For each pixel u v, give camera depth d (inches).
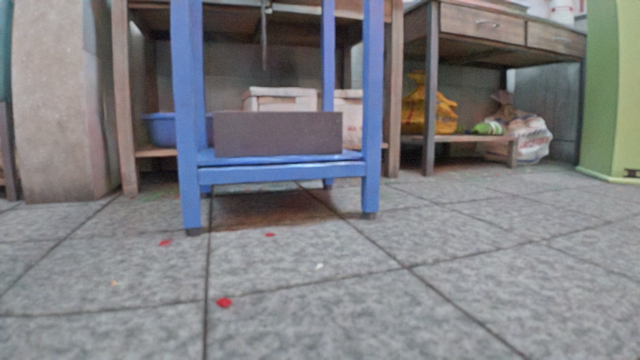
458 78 76.19
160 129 41.89
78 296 15.36
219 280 17.80
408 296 16.06
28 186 32.96
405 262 20.05
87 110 34.22
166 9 37.20
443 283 17.29
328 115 28.56
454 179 49.04
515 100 82.18
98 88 37.82
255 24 48.28
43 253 20.47
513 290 16.16
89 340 12.06
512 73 81.46
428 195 38.16
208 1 37.44
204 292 16.72
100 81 38.53
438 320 13.96
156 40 53.33
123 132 37.22
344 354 11.96
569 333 12.23
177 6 21.44
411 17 51.08
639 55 40.38
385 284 17.32
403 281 17.62
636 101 41.81
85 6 32.69
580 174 52.68
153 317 14.07
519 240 23.21
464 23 47.42
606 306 13.78
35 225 26.30
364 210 28.60
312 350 12.20
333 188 42.52
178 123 22.82
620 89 42.47
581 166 55.94
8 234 23.60
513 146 57.31
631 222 25.95
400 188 42.28
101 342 12.03
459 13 46.86
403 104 60.54
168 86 57.05
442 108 54.62
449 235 24.68
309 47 62.38
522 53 59.76
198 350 12.07
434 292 16.42
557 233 24.34
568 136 68.58
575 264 18.66
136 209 32.30
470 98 78.29
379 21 25.74
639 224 25.23
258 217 29.67
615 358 10.13
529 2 79.89
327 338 12.93
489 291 16.22
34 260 19.22
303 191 40.72
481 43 50.25
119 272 18.34
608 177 45.26
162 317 14.11
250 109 44.98
